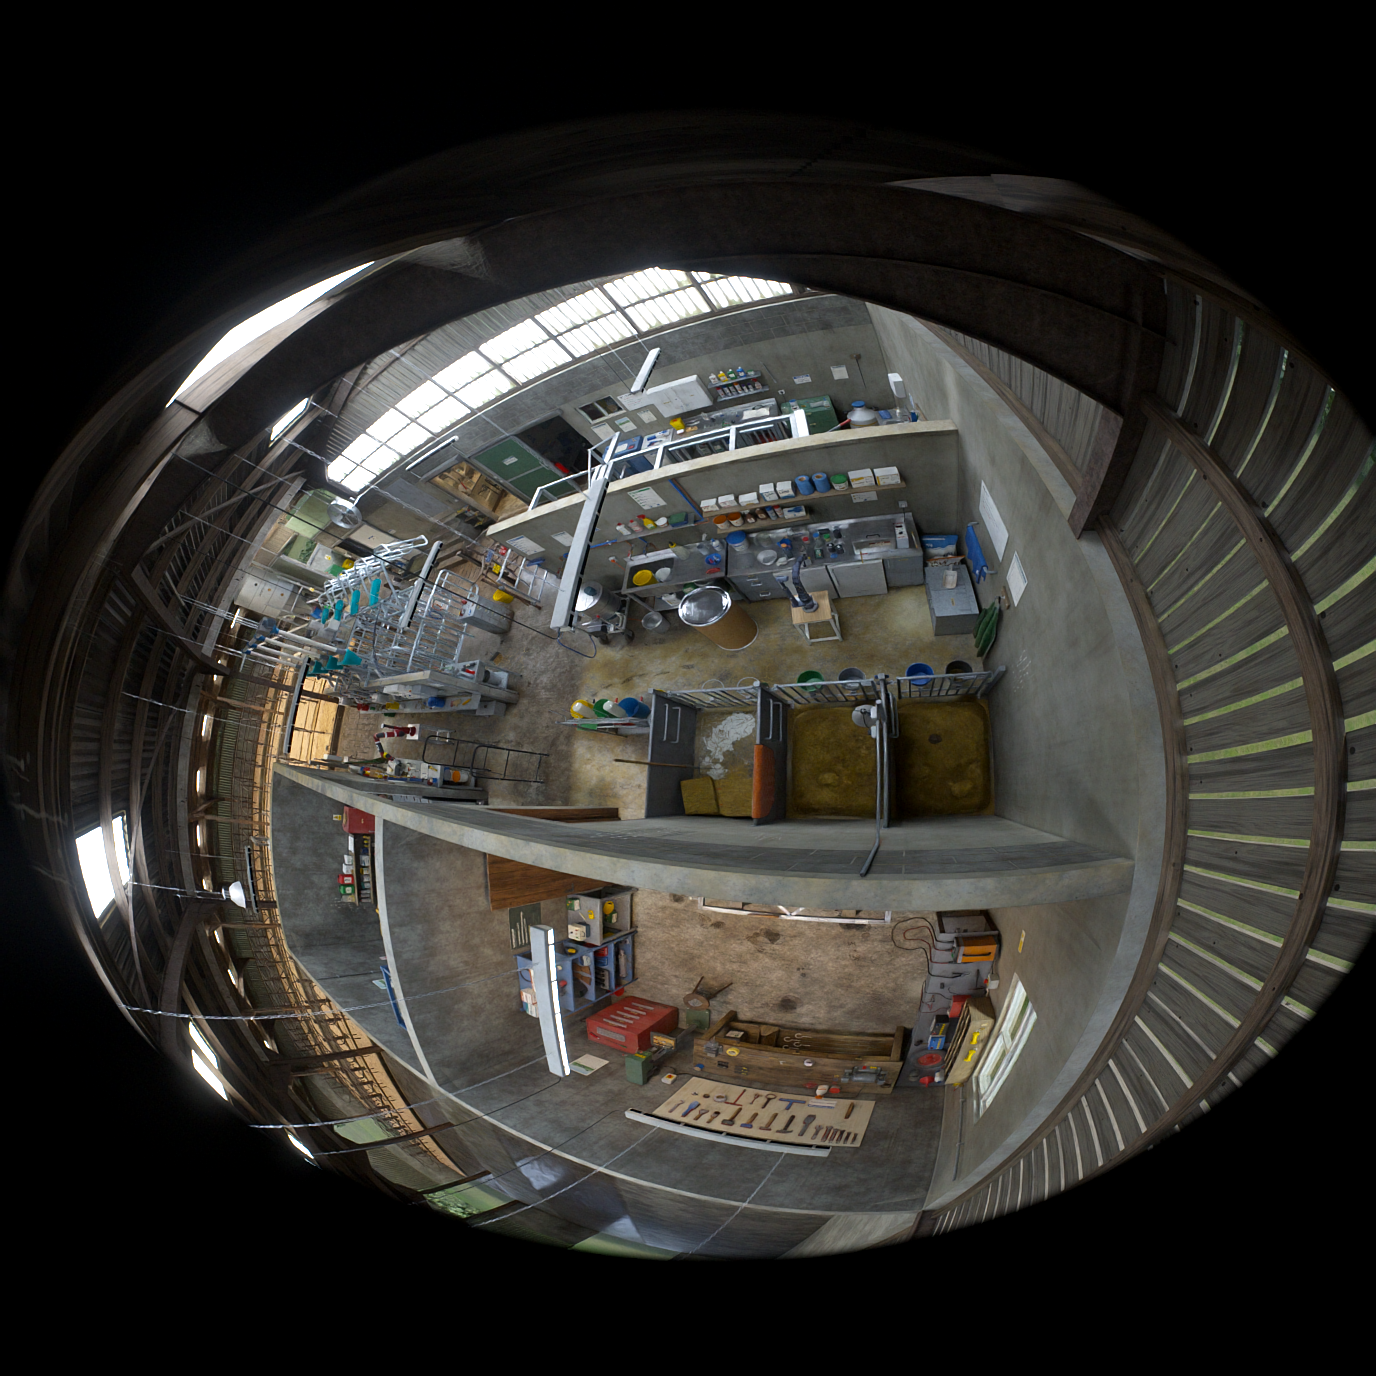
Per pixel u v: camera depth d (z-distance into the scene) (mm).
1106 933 1003
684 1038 3583
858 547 3986
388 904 2358
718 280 3088
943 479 3357
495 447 6299
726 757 4922
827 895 1411
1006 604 2803
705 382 5112
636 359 4568
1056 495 1507
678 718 4572
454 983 2545
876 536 3822
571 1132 1388
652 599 6087
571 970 3412
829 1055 2603
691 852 2040
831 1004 3448
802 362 4576
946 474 3276
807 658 4938
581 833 2496
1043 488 1580
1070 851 1398
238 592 7889
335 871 4661
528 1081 2158
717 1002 3882
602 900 4126
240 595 7954
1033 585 2167
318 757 9122
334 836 4867
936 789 3826
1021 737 2800
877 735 2433
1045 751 2236
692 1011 3881
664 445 4306
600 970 3972
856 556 4119
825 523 4317
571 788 5589
